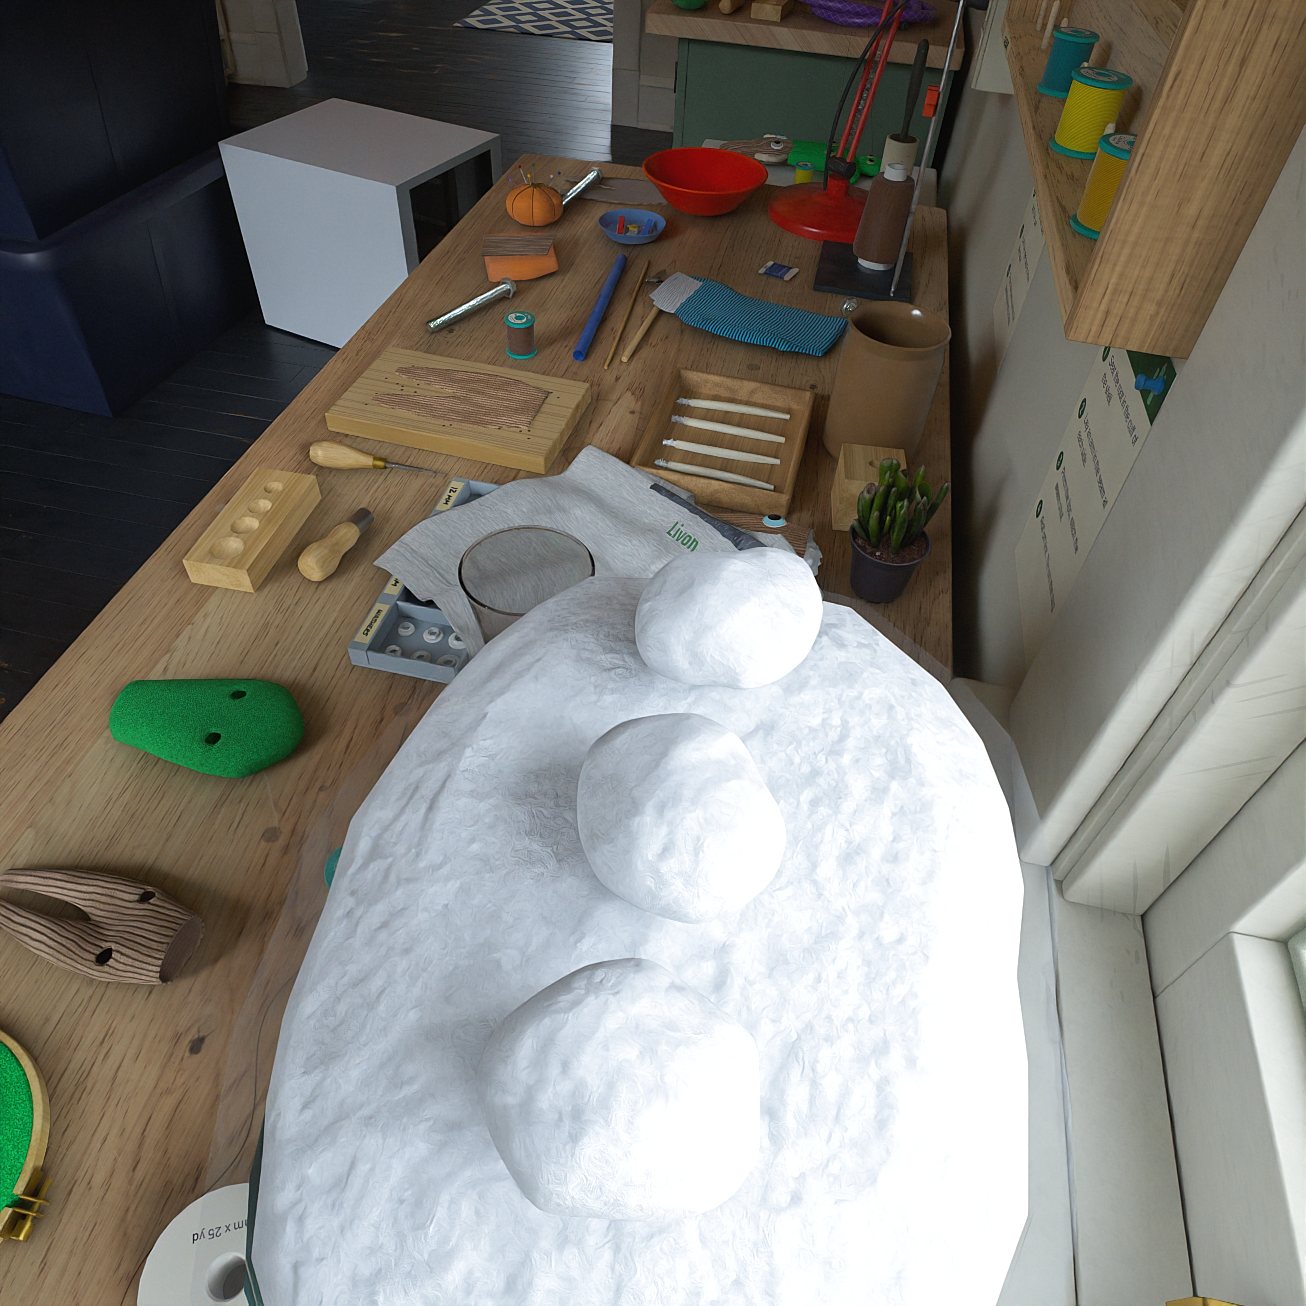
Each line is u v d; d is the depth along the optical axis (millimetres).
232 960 477
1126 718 372
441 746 264
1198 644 337
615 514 729
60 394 2085
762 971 215
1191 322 377
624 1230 179
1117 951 428
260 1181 208
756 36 1486
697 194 1097
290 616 649
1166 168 339
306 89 3797
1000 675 624
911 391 738
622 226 1106
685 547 681
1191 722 349
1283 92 314
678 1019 170
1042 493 603
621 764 214
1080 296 382
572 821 240
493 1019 205
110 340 2007
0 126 1627
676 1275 175
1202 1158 352
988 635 679
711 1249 177
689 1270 175
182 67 1999
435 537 684
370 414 793
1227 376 324
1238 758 351
